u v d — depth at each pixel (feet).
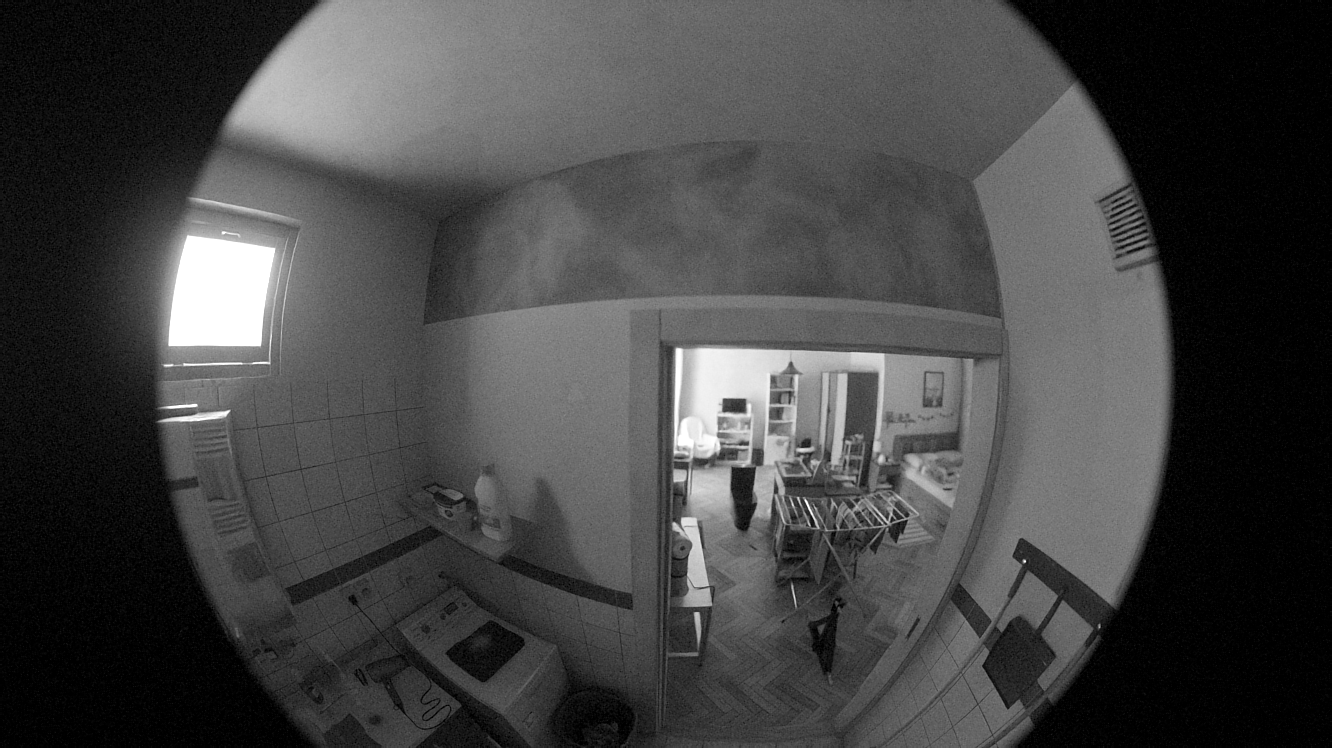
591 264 2.451
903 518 4.991
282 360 1.142
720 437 19.977
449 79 0.967
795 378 18.171
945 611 1.521
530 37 0.856
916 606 1.987
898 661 1.730
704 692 3.549
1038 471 0.937
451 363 2.941
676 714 3.004
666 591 2.519
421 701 0.978
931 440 11.481
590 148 2.231
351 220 1.716
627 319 2.382
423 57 0.647
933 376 11.535
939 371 11.448
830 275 1.982
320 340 1.623
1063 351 0.744
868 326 1.876
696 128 1.977
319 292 1.529
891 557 6.953
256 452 0.727
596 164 2.429
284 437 1.119
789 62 1.089
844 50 0.823
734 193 2.133
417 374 3.060
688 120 1.877
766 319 2.071
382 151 1.351
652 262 2.318
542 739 1.569
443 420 3.018
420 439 3.052
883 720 1.221
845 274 1.950
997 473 1.492
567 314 2.517
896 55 0.657
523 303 2.640
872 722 1.373
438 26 0.459
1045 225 0.680
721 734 2.433
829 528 5.523
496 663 1.910
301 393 1.382
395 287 2.585
